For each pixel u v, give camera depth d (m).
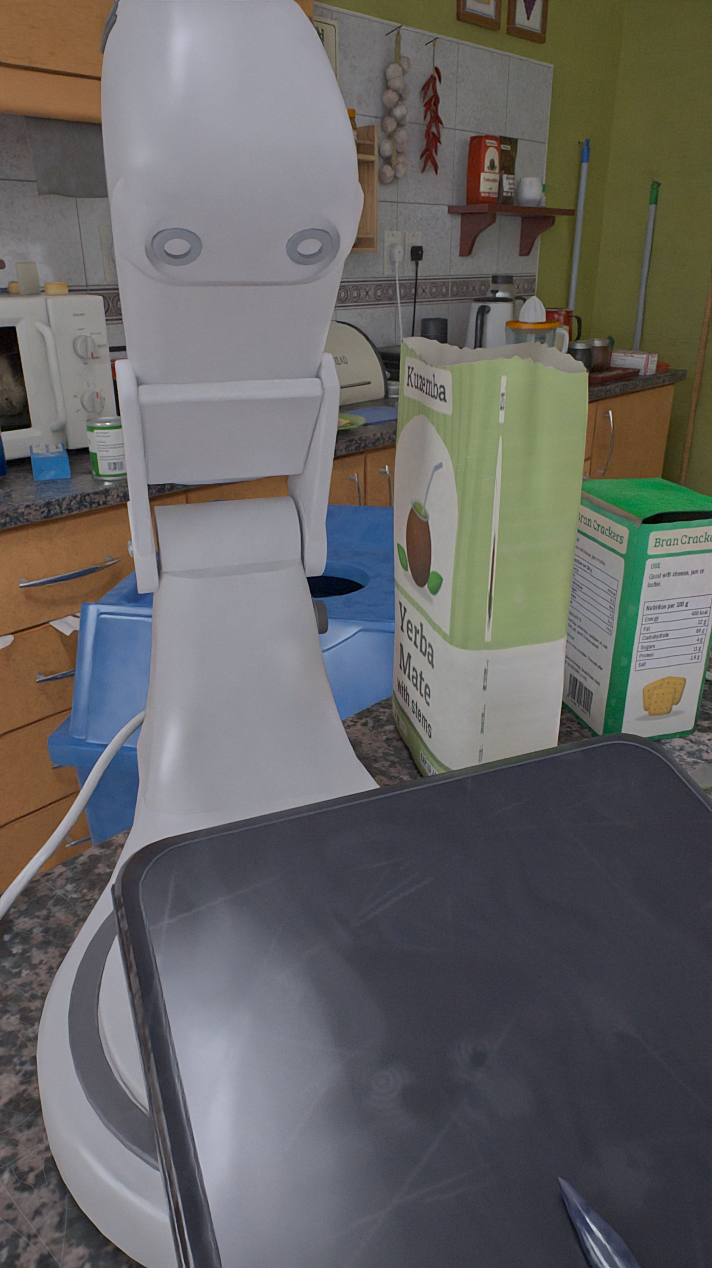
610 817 0.315
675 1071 0.240
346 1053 0.236
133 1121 0.271
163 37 0.266
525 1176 0.215
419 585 0.478
